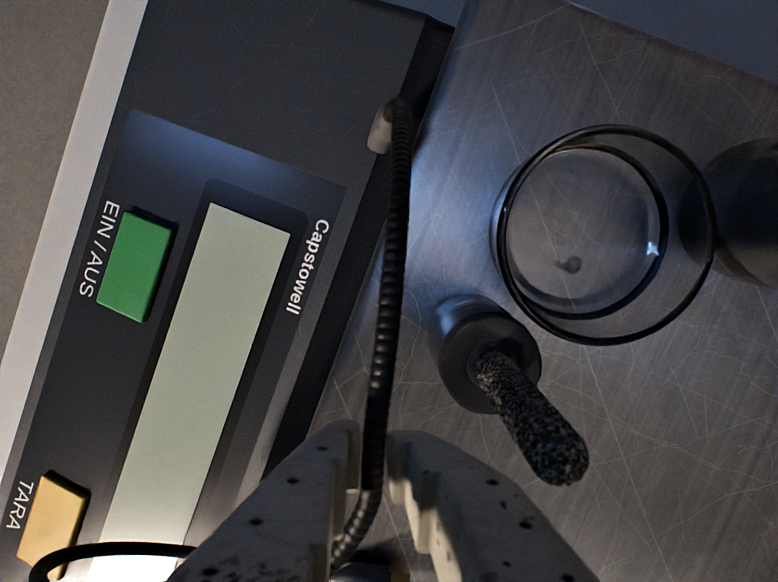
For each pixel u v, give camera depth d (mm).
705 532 208
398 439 106
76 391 237
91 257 234
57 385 239
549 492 204
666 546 208
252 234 216
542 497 204
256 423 218
